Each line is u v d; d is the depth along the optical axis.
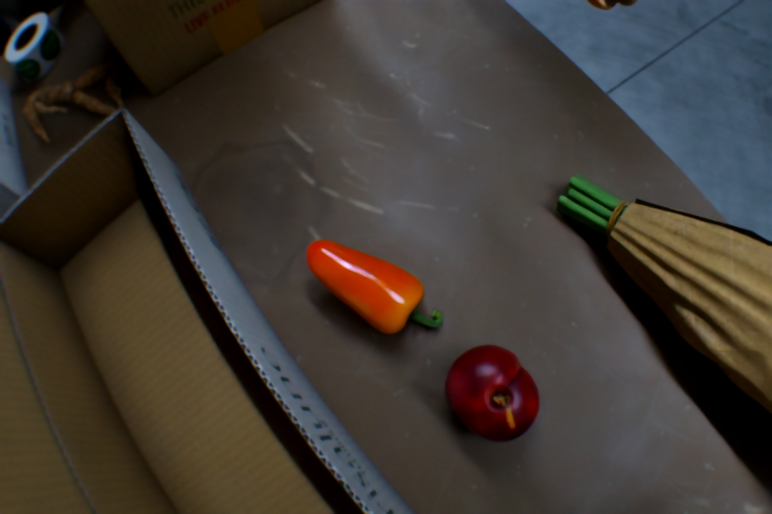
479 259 0.404
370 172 0.425
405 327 0.381
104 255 0.378
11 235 0.295
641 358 0.381
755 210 1.442
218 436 0.334
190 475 0.320
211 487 0.319
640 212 0.376
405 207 0.416
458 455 0.348
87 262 0.374
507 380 0.315
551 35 1.629
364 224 0.409
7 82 0.448
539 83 0.467
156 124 0.432
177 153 0.422
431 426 0.355
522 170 0.434
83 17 0.486
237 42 0.462
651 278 0.365
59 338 0.306
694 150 1.503
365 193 0.418
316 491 0.327
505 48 0.480
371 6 0.493
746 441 0.358
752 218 1.432
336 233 0.404
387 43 0.476
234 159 0.423
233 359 0.358
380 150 0.433
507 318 0.388
